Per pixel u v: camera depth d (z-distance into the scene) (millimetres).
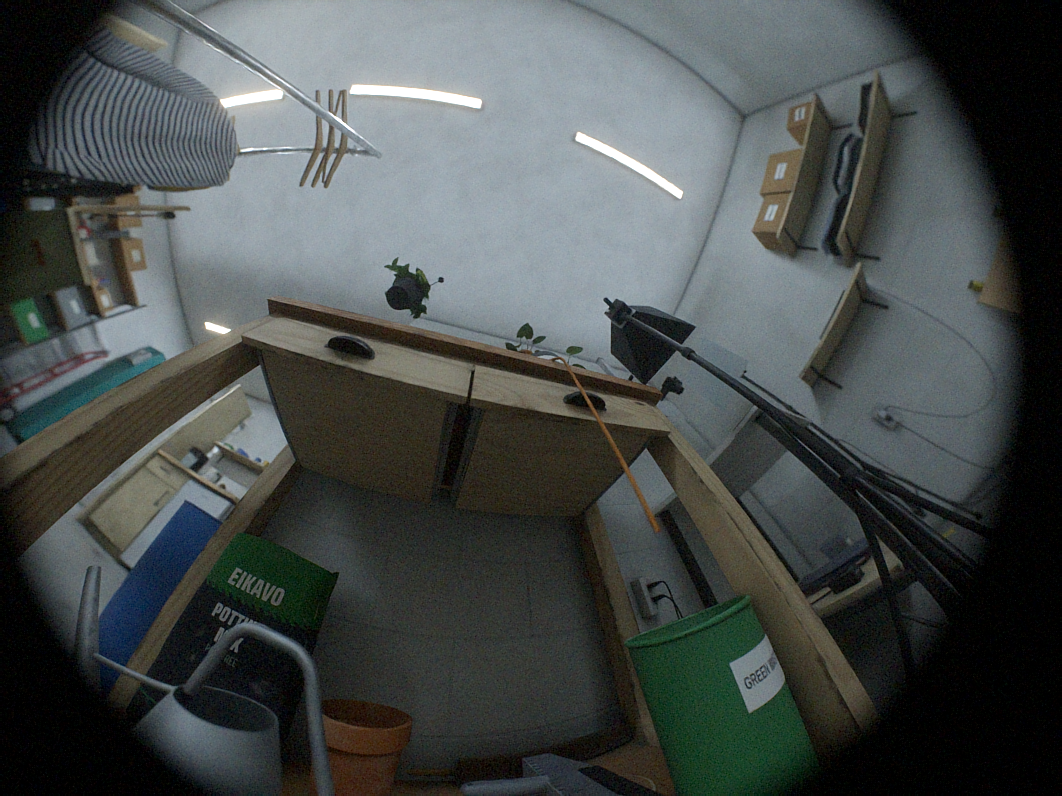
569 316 2075
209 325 1819
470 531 578
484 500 517
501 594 432
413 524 545
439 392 333
